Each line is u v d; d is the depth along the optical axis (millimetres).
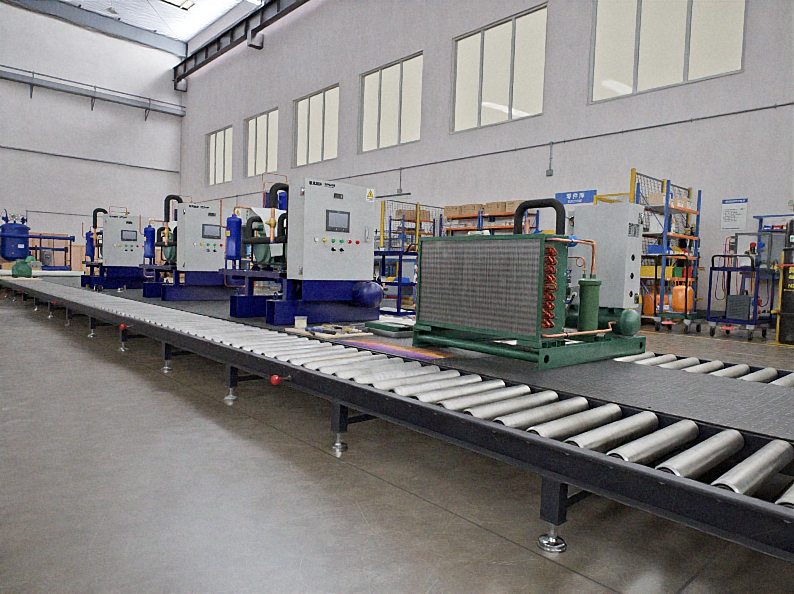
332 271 3759
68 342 4282
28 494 1533
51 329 5009
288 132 18741
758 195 8437
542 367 2275
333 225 3732
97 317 4516
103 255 7192
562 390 1898
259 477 1711
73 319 5873
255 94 20477
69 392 2703
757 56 8431
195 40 24637
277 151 19305
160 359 3685
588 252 2834
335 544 1315
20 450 1876
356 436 2159
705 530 1068
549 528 1436
